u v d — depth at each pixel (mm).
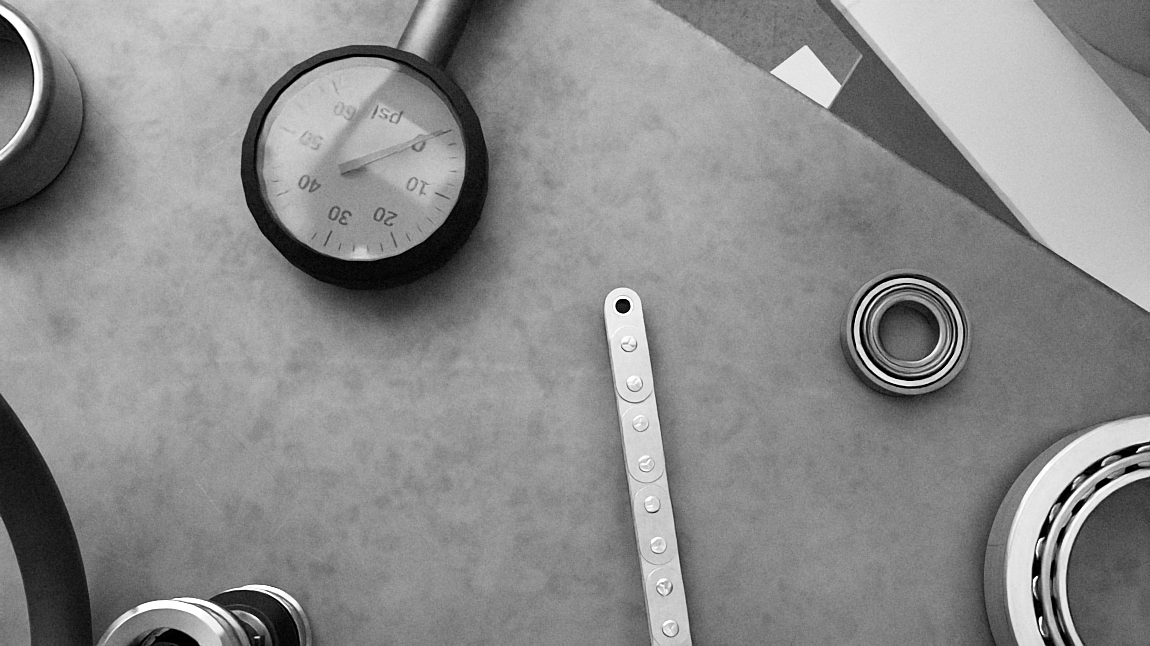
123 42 349
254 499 331
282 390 336
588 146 347
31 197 342
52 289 338
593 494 333
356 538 331
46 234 341
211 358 337
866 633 329
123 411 334
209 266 340
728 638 329
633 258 343
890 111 583
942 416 338
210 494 331
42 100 321
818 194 346
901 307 342
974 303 343
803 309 342
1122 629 331
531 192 345
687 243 344
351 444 334
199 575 328
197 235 341
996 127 402
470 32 351
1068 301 343
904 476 336
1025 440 338
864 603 331
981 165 400
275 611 307
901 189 347
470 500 332
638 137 348
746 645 328
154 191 343
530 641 328
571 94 349
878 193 347
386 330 339
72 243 340
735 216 345
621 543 332
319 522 331
